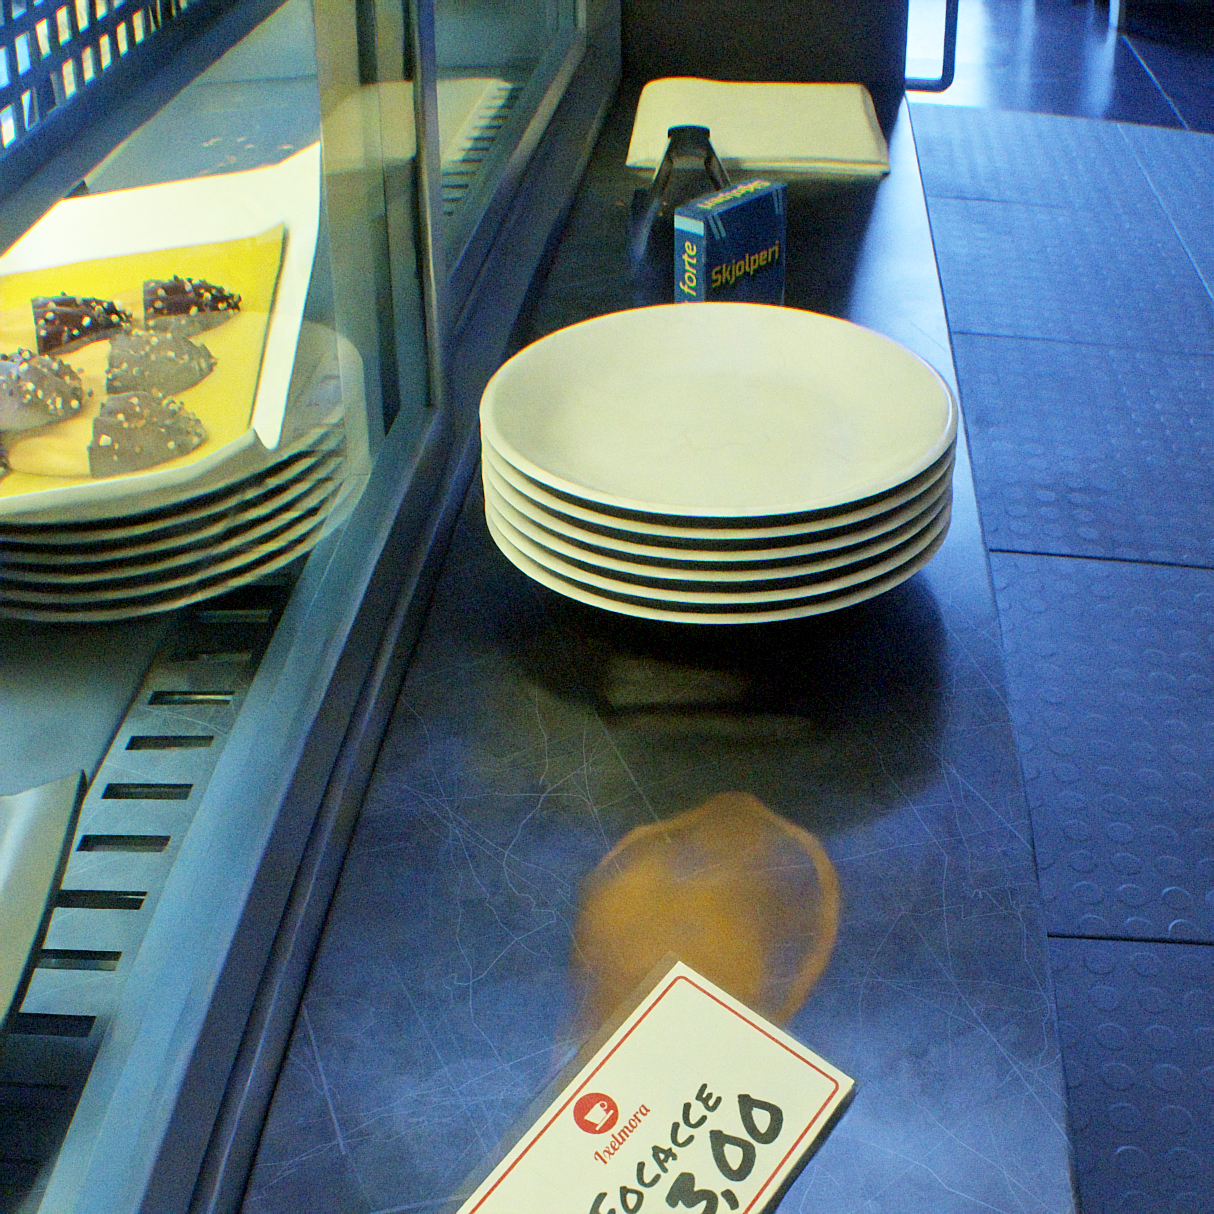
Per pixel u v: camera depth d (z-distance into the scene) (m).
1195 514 1.599
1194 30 3.270
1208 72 2.980
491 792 0.474
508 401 0.541
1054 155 2.461
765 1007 0.415
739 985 0.420
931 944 0.433
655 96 0.973
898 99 1.006
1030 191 2.315
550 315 0.724
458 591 0.551
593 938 0.432
